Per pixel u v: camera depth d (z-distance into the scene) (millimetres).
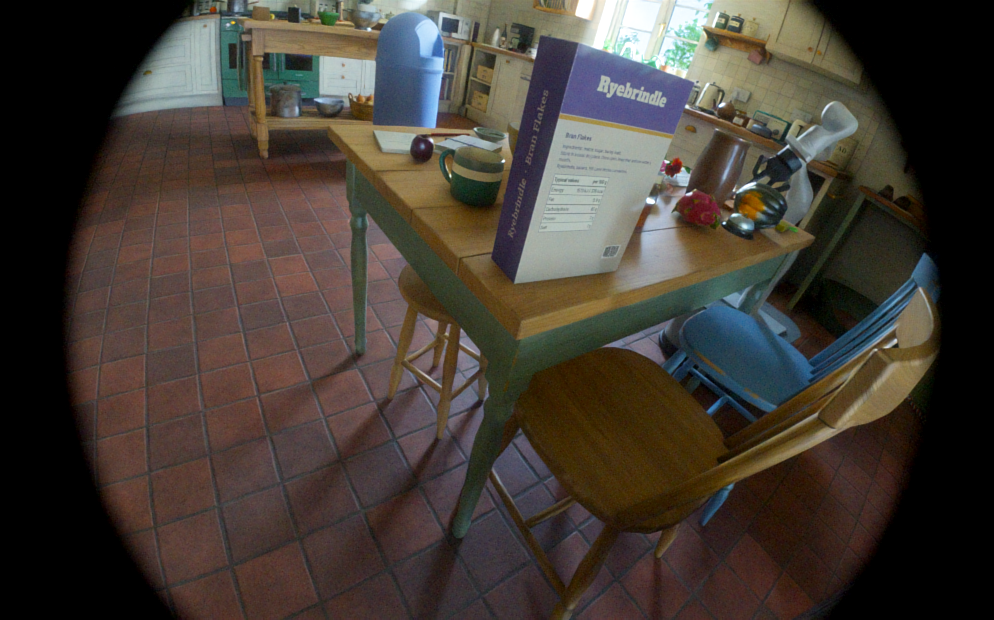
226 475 918
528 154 428
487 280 489
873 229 2355
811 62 2179
